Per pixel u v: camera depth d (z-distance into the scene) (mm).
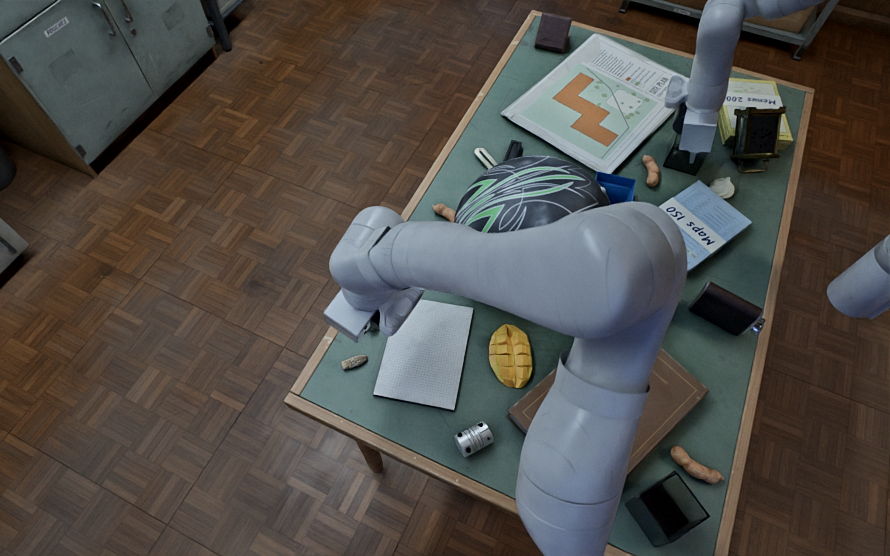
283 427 1756
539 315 412
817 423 1760
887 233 2136
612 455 453
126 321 1944
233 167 2306
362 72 2603
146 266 2060
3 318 1950
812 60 2653
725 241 1162
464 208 1000
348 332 829
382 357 1060
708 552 888
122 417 1770
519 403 980
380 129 2414
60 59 1933
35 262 2069
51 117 1983
